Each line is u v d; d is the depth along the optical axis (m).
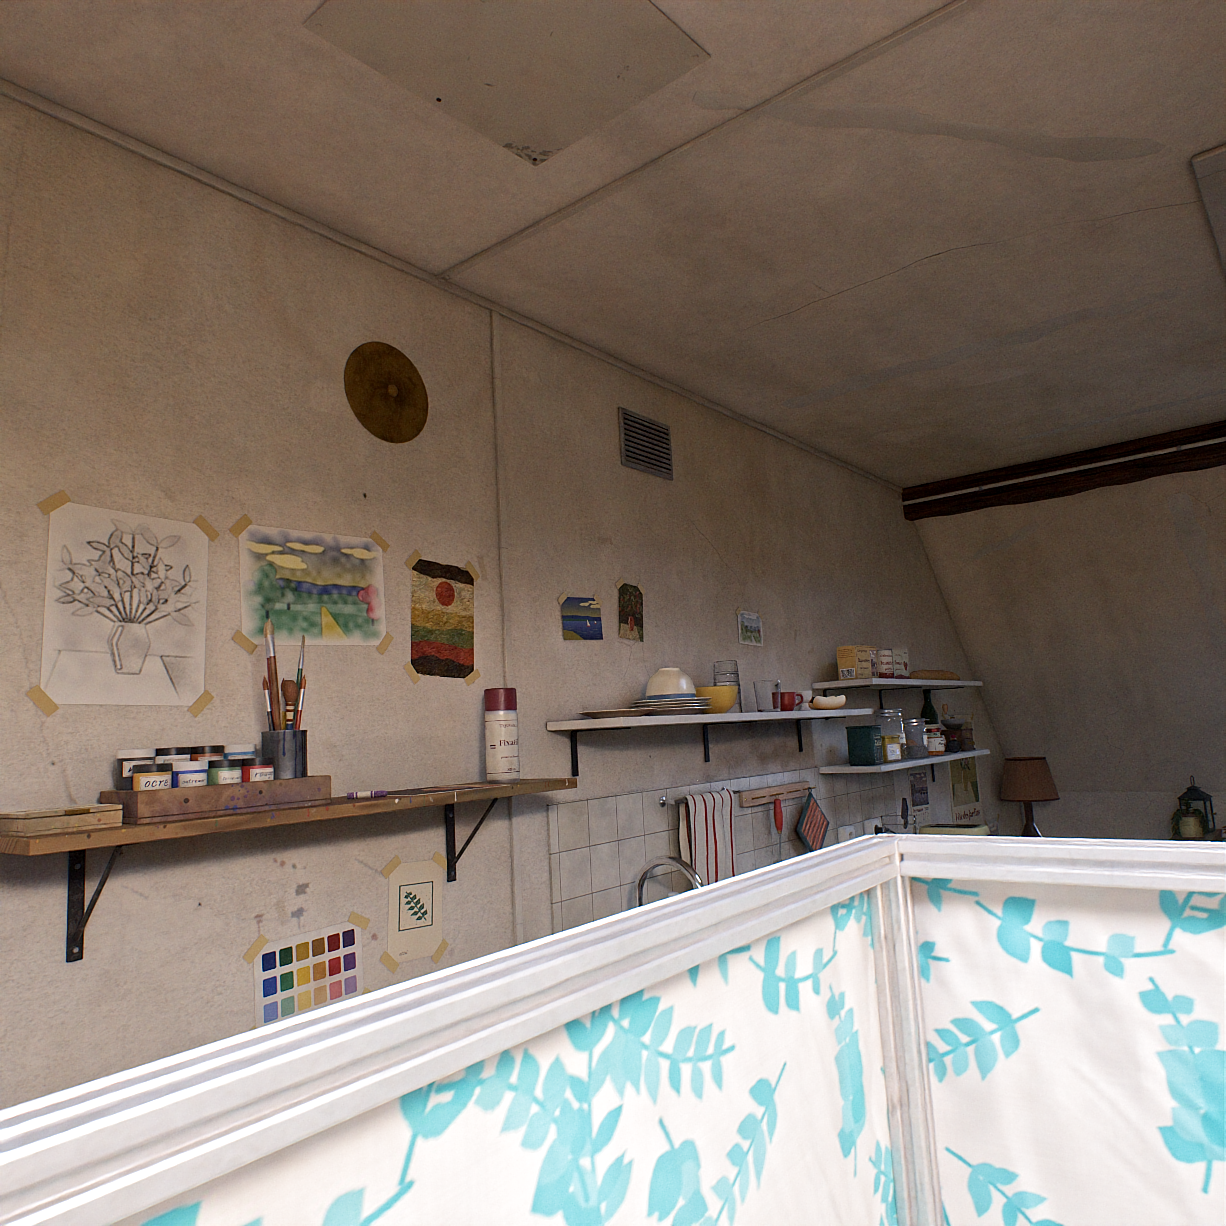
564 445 2.289
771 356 2.543
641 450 2.535
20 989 1.240
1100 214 1.899
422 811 1.804
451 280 2.027
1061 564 3.996
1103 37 1.396
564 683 2.178
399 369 1.887
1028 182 1.769
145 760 1.312
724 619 2.783
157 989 1.377
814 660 3.221
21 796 1.269
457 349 2.038
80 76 1.363
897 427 3.229
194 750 1.383
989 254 2.040
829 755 3.220
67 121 1.427
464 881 1.865
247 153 1.559
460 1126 0.273
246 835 1.516
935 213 1.861
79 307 1.412
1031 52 1.419
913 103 1.523
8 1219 0.167
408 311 1.939
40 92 1.391
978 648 4.464
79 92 1.395
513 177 1.666
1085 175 1.756
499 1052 0.289
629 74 1.414
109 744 1.367
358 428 1.799
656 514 2.568
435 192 1.698
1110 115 1.581
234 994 1.467
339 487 1.746
